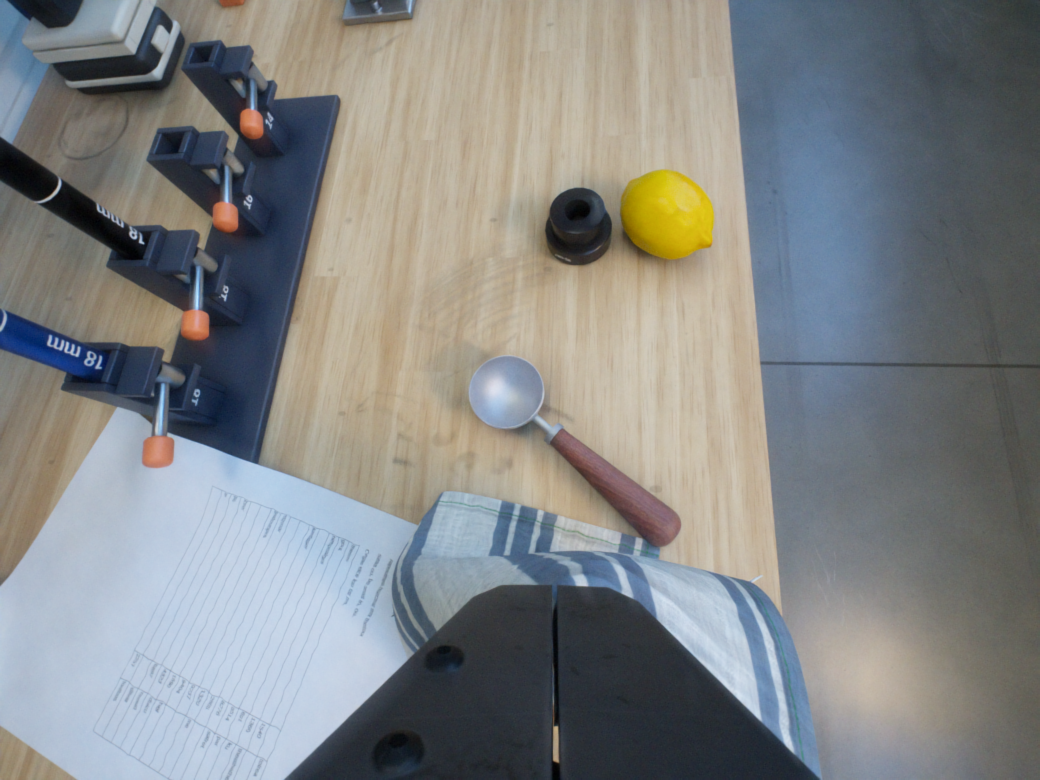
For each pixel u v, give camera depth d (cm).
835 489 111.6
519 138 42.5
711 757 6.0
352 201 43.0
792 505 111.9
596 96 42.7
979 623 100.0
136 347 30.1
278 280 40.5
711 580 17.3
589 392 34.5
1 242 48.0
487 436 34.6
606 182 39.7
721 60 41.9
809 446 115.3
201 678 32.2
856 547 107.4
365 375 37.5
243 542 34.7
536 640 8.3
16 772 32.2
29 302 45.0
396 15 49.0
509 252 39.0
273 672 31.7
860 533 108.1
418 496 34.0
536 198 40.2
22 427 40.7
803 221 133.3
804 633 103.9
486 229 40.0
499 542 32.0
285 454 36.4
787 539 109.9
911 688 98.3
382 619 31.7
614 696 7.0
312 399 37.5
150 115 50.6
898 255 126.5
